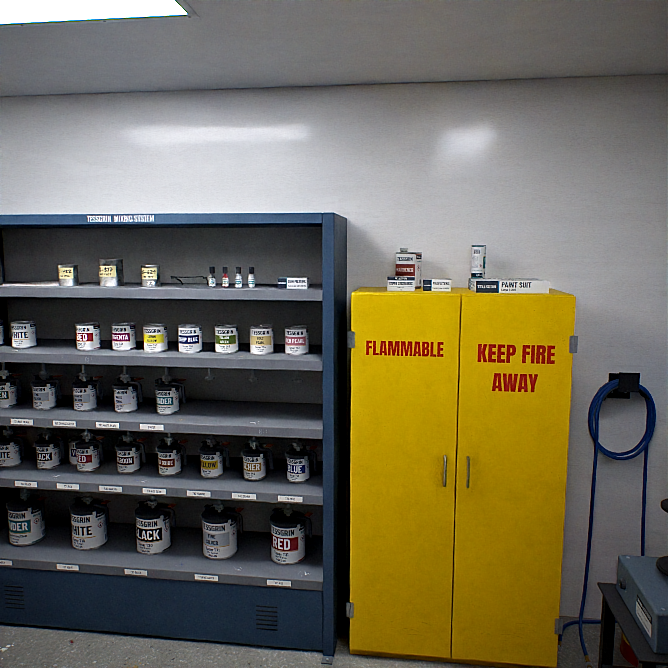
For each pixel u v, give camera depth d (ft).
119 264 9.284
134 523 10.958
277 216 8.433
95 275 10.454
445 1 6.356
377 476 8.703
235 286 9.303
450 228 9.653
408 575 8.831
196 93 9.909
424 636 8.918
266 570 9.360
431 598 8.830
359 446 8.681
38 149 10.383
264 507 10.588
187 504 10.774
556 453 8.327
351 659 9.128
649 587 7.391
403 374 8.466
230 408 9.885
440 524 8.670
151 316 10.415
